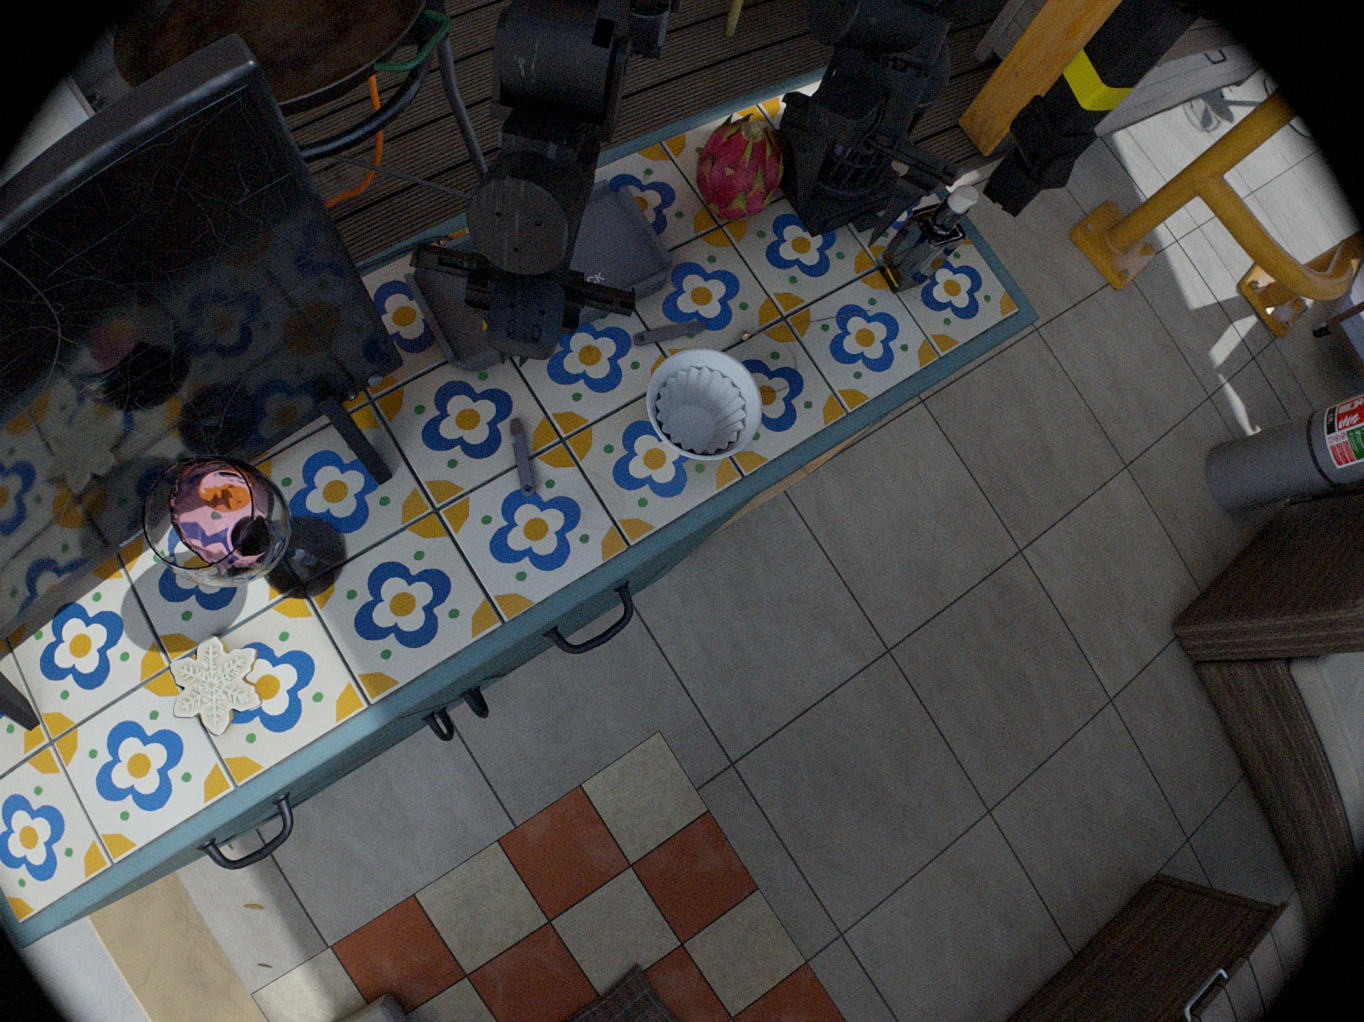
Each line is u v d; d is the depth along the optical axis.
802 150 0.580
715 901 1.370
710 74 1.743
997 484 1.645
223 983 1.145
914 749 1.493
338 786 1.299
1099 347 1.778
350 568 0.597
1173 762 1.592
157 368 0.387
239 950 1.209
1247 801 1.610
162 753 0.543
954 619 1.563
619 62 0.355
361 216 1.517
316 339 0.474
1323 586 1.255
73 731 0.532
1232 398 1.836
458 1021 1.251
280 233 0.366
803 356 0.705
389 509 0.612
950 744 1.508
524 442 0.643
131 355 0.363
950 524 1.605
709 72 1.742
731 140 0.618
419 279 0.641
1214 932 1.221
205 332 0.391
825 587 1.528
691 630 1.463
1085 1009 1.273
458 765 1.342
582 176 0.390
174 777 0.542
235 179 0.313
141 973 0.961
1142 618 1.647
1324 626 1.209
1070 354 1.756
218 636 0.572
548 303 0.430
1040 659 1.580
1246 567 1.583
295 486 0.602
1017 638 1.580
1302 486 1.507
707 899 1.368
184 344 0.387
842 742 1.470
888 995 1.386
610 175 0.709
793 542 1.535
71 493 0.421
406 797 1.315
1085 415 1.728
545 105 0.386
